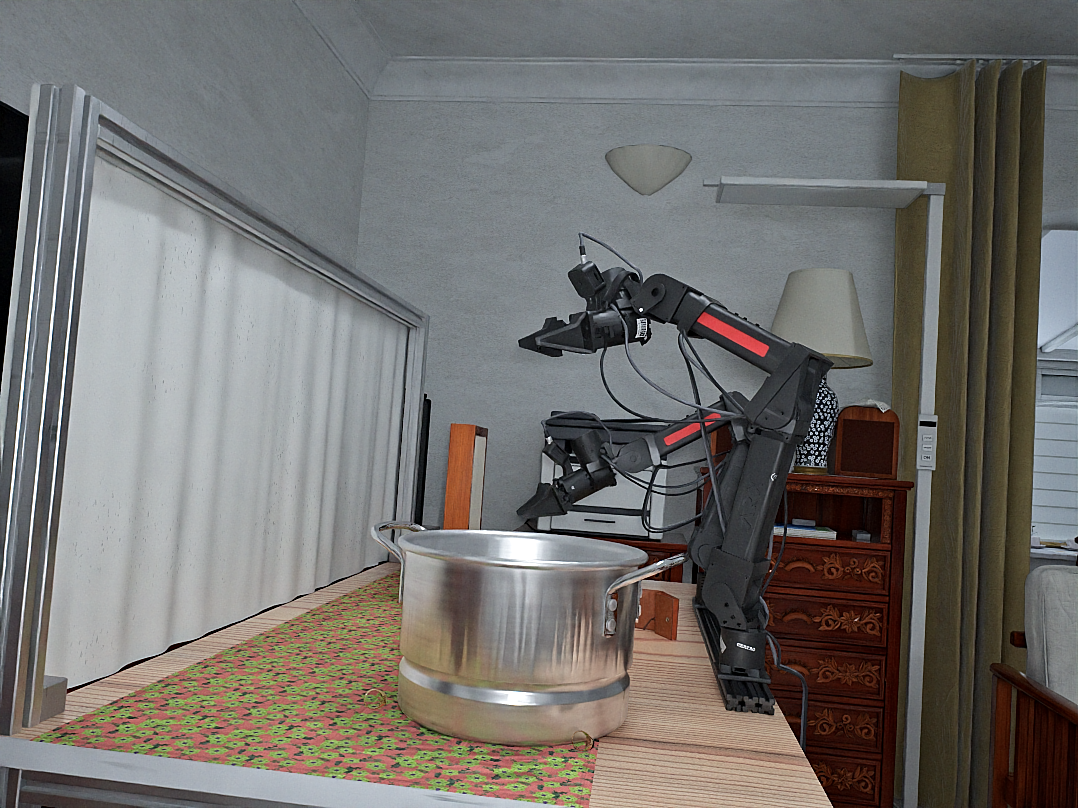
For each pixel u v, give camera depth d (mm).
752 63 3080
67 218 840
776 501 1147
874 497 2626
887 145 3104
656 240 3190
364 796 760
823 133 3136
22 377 828
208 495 1237
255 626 1328
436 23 2964
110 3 1786
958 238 2861
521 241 3256
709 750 901
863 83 3087
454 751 845
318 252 1473
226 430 1289
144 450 1074
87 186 866
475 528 1827
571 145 3254
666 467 1659
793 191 2798
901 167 2943
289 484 1525
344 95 3109
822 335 2599
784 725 1006
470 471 1680
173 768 784
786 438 1116
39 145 841
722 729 975
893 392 2886
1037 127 2815
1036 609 2280
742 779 825
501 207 3274
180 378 1142
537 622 869
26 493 819
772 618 2635
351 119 3192
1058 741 2040
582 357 3198
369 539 2015
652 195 3203
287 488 1520
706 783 809
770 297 3123
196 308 1170
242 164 2388
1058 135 3030
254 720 896
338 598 1597
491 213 3278
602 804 744
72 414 937
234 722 885
